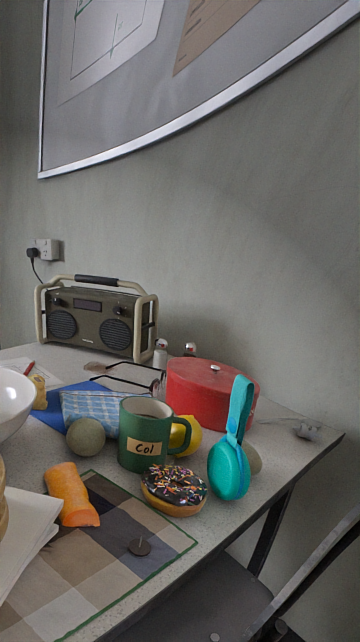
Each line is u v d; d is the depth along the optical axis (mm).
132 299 867
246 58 673
